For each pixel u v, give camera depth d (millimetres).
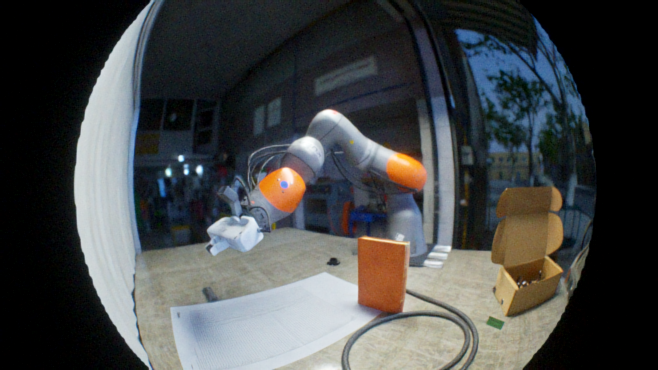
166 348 211
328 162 3862
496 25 1348
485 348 238
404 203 956
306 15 2803
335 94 2761
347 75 2594
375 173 891
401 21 1747
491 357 194
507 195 476
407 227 900
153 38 1731
